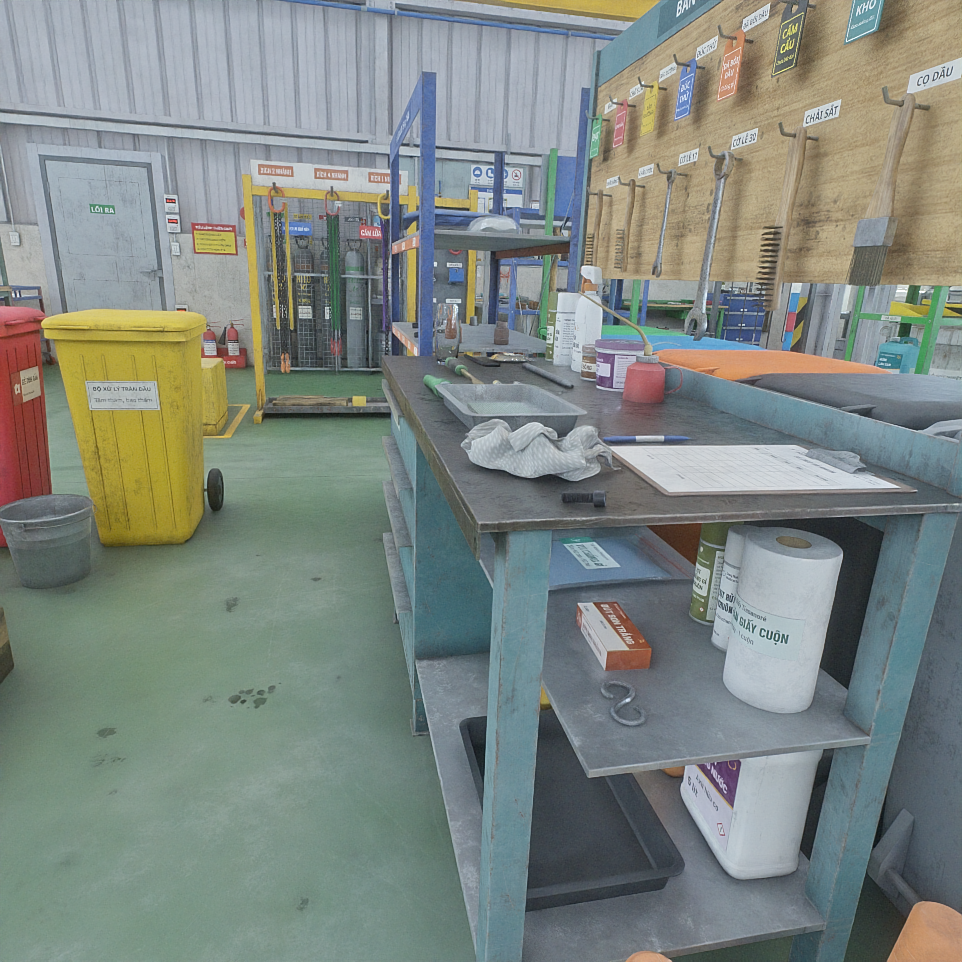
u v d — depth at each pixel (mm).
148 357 2449
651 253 1551
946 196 809
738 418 1218
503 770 767
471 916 952
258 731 1635
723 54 1253
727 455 932
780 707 909
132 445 2545
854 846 931
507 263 4713
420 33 7304
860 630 1296
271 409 5013
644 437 1003
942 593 1070
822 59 1005
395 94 7400
